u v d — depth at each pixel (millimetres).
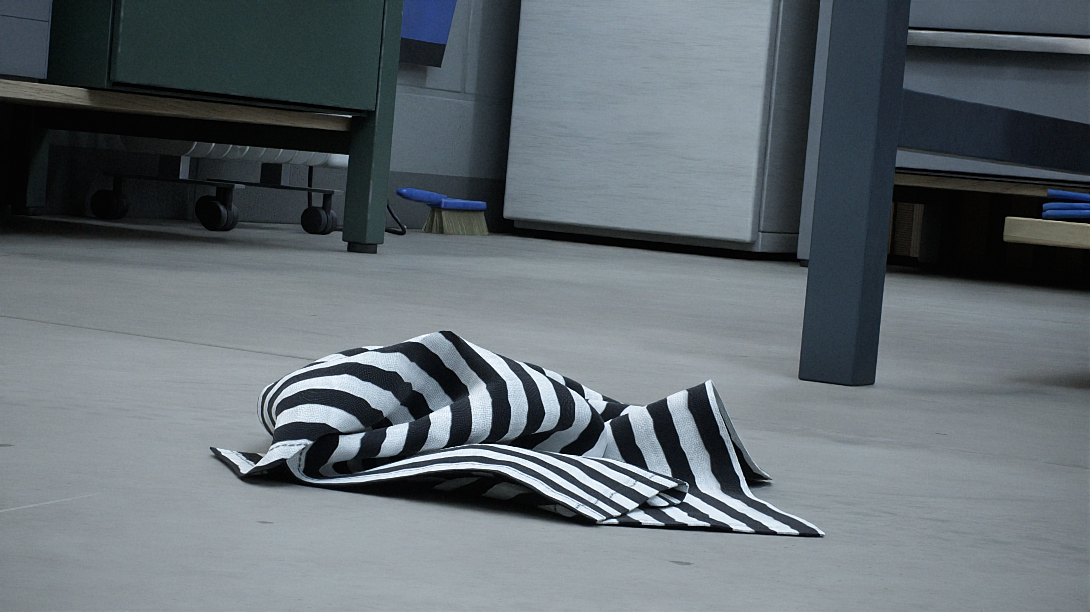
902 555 855
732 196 4163
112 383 1208
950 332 2383
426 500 890
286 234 3496
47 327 1512
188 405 1138
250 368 1354
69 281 1987
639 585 744
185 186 3741
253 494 867
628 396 1384
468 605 686
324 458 910
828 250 1603
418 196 4066
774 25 4146
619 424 991
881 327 2365
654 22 4238
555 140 4340
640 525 873
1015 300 3386
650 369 1594
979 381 1745
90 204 3556
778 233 4250
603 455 971
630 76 4263
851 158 1594
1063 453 1271
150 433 1019
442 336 953
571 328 1943
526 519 864
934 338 2253
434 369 955
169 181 3434
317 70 2932
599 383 1453
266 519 811
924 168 3960
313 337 1618
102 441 978
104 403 1116
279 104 2896
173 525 782
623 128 4270
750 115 4145
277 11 2851
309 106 3086
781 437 1228
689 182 4205
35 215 3368
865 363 1610
